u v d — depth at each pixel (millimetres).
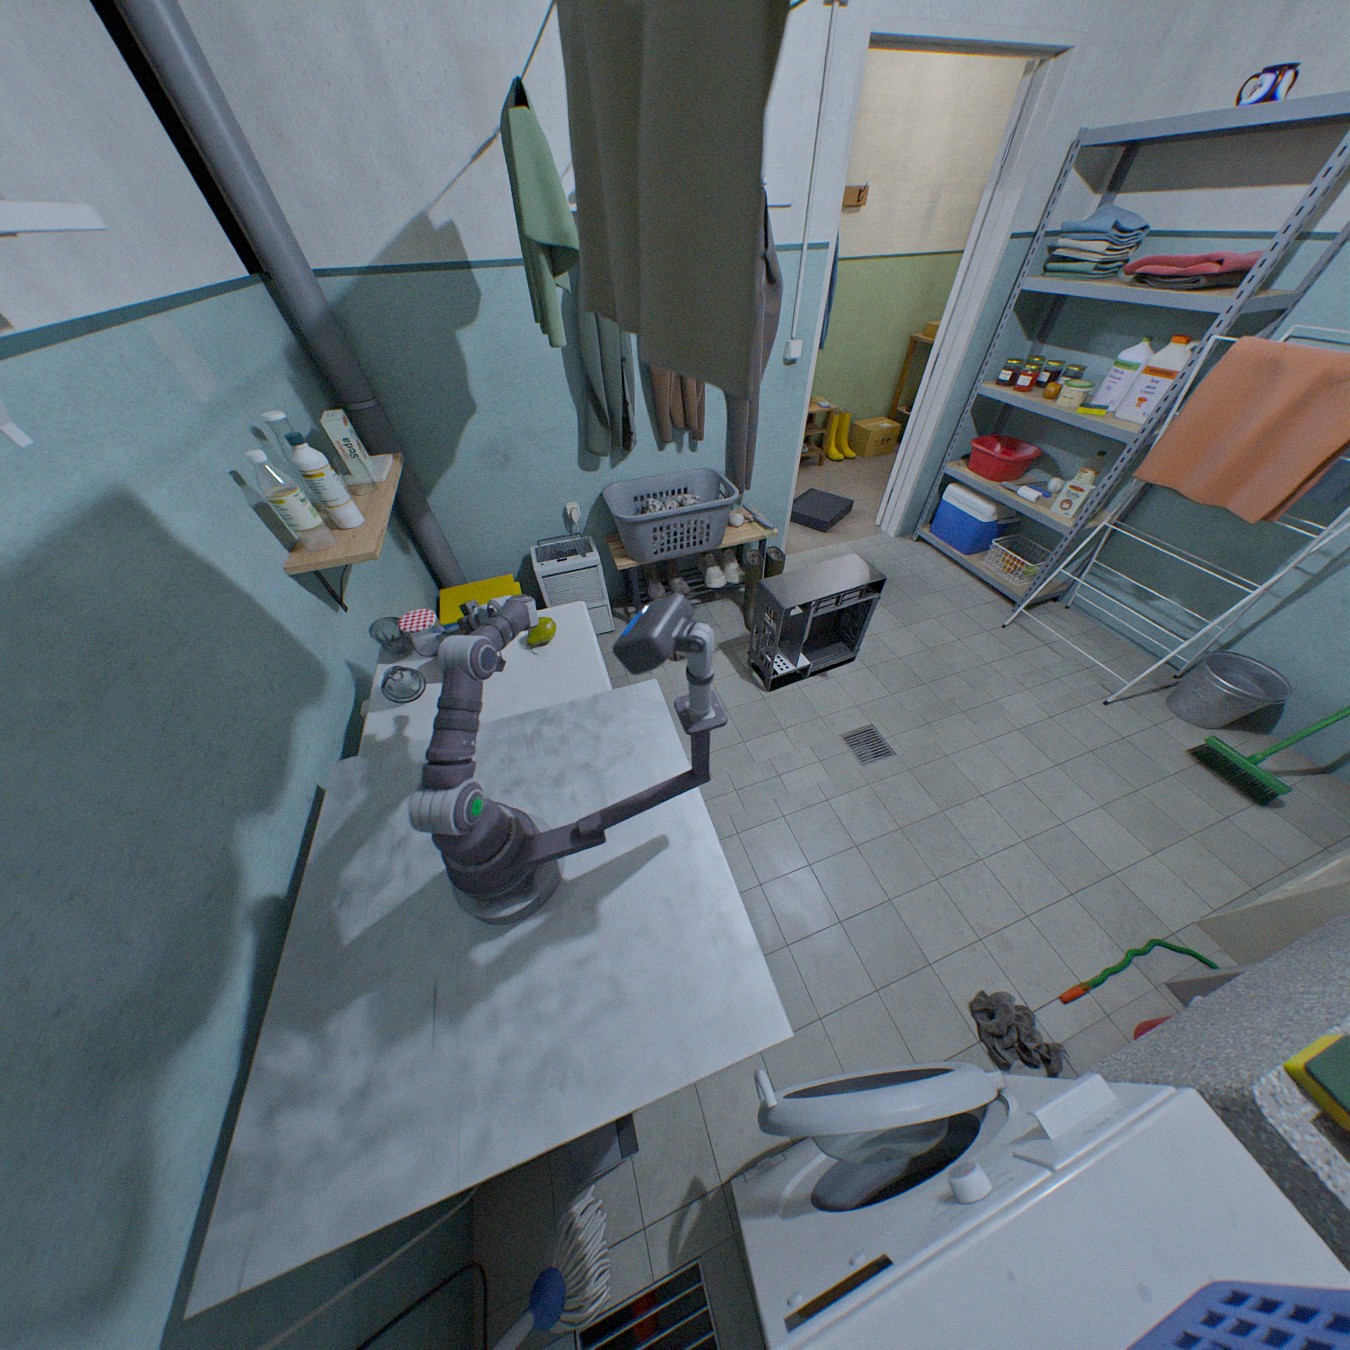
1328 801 1654
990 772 1771
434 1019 587
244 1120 525
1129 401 1834
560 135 1308
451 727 513
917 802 1689
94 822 514
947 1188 571
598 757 866
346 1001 603
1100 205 1901
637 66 297
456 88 1191
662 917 666
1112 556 2226
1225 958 1321
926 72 2601
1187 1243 453
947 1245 463
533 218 861
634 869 716
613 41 296
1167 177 1719
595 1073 546
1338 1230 485
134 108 934
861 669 2184
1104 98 1694
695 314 296
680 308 300
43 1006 432
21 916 434
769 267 1658
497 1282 948
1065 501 2131
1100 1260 447
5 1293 364
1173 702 1949
